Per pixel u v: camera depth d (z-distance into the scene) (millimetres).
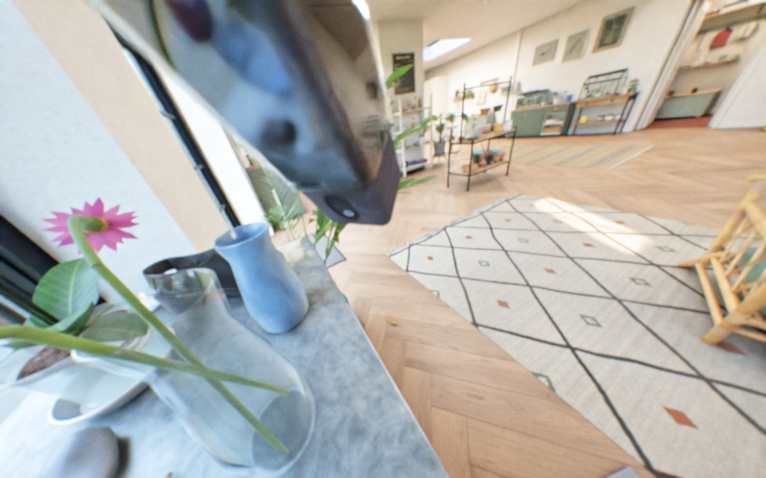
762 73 3008
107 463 198
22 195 381
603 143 3835
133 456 212
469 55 6420
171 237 513
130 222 182
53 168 386
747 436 658
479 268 1533
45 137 368
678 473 621
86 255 114
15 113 345
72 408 259
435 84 7199
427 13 3333
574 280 1292
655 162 2663
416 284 1510
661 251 1370
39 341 78
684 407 737
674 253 1337
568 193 2338
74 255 445
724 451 641
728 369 804
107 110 423
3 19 310
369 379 236
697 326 951
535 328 1074
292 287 302
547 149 4146
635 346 926
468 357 1013
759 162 2187
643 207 1848
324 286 393
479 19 4003
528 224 1926
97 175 415
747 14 3720
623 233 1589
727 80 4074
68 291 274
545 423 767
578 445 706
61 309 260
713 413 712
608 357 907
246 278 263
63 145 381
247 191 2447
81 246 116
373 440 190
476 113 6892
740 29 3812
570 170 2943
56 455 198
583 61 4449
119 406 259
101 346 93
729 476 602
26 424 261
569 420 763
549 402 816
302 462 186
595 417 754
